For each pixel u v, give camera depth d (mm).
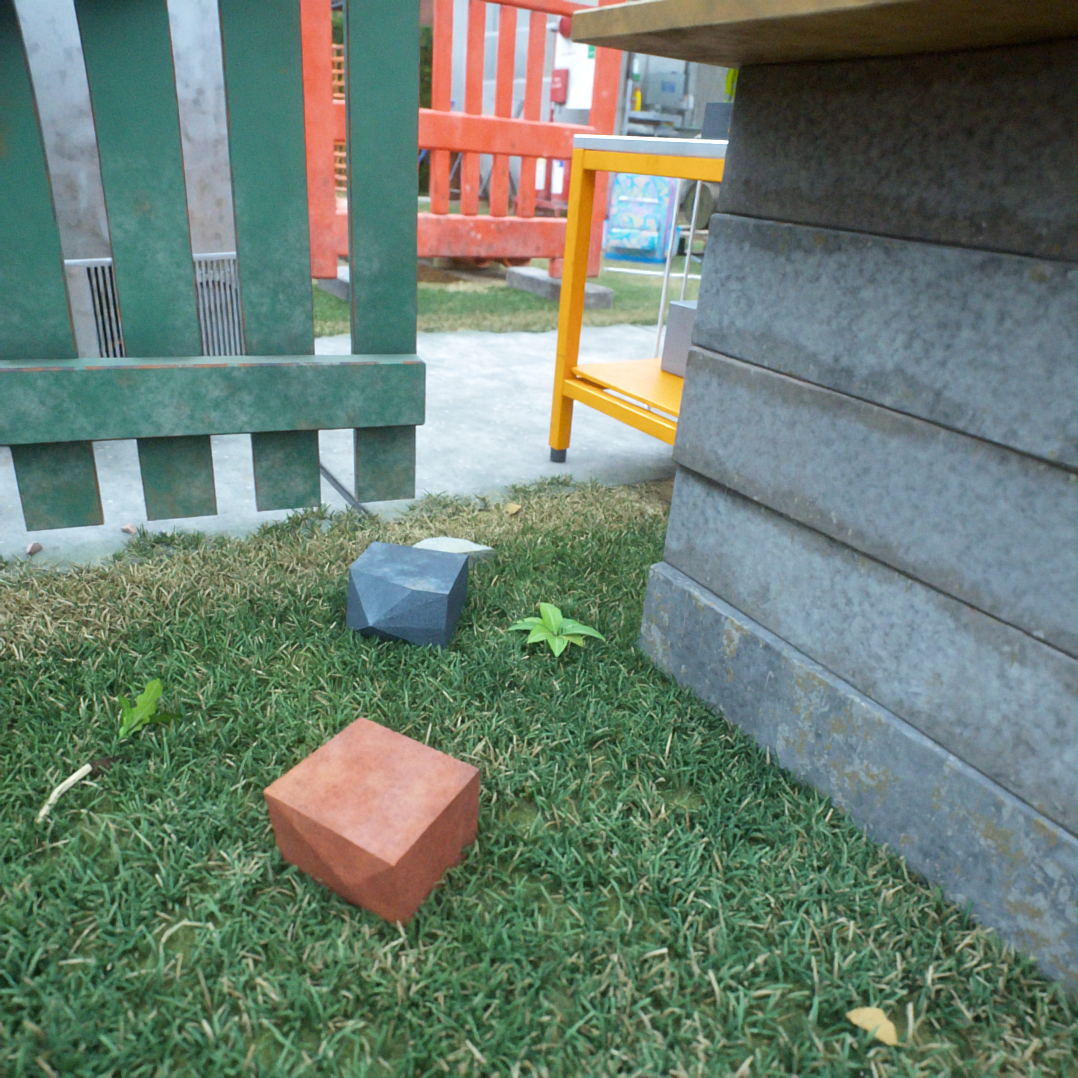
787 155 575
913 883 553
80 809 576
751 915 526
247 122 742
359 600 768
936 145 481
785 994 486
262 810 572
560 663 746
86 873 518
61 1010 434
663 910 532
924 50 473
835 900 541
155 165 729
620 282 3237
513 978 465
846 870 558
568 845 557
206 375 781
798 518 606
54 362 746
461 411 1509
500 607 842
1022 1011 478
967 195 470
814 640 620
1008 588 483
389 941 493
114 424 768
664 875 551
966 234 473
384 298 852
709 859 568
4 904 504
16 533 940
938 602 526
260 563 903
